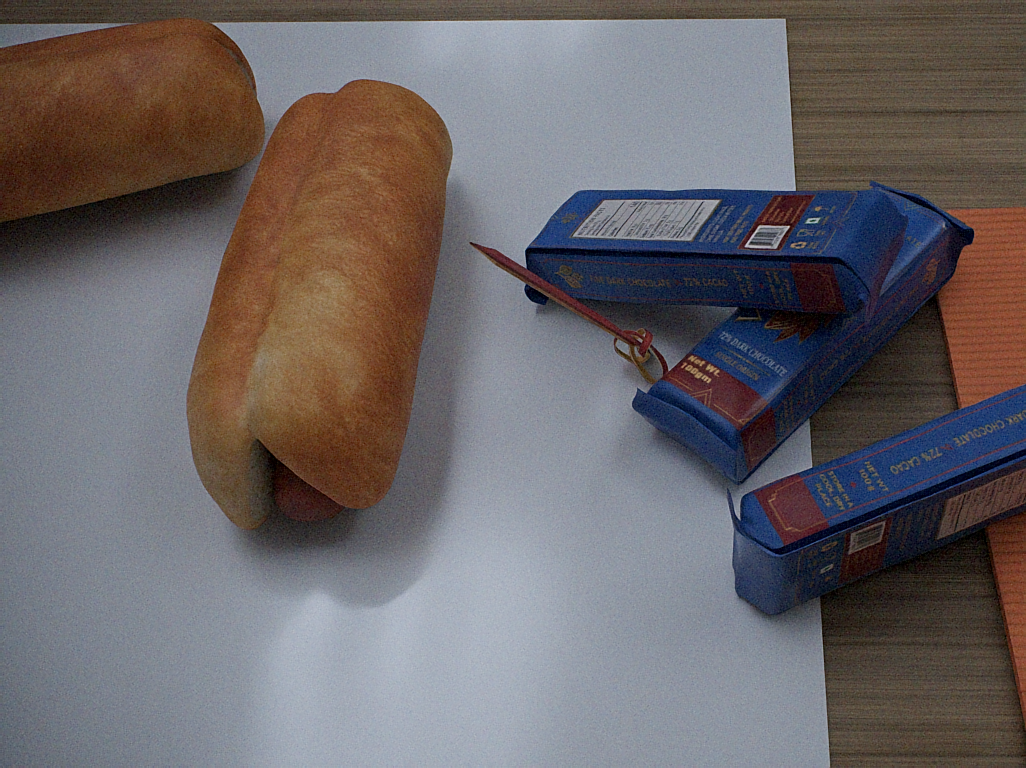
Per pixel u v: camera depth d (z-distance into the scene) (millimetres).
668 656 354
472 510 382
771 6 513
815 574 344
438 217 401
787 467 388
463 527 379
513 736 342
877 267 369
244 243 384
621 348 415
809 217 377
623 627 359
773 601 349
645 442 394
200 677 353
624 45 500
